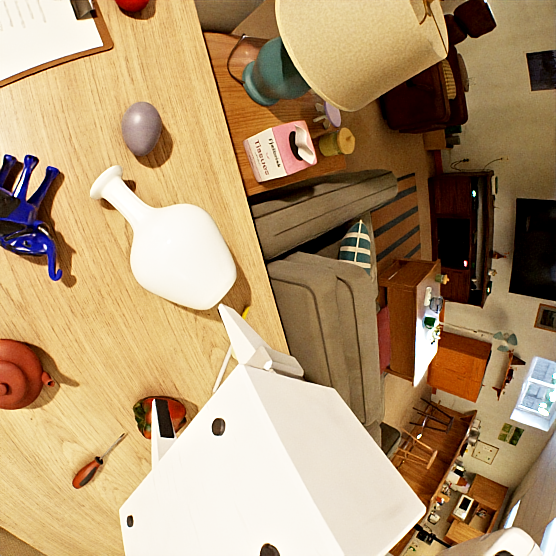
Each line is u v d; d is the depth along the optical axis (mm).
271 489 58
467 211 2567
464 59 2058
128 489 419
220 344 513
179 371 464
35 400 304
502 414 3519
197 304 348
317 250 1097
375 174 1040
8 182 245
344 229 1203
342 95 427
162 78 346
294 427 75
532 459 3227
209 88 400
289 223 743
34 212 253
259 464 64
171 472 88
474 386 3376
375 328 673
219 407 84
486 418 3802
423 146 2643
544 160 1965
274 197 831
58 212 299
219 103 418
